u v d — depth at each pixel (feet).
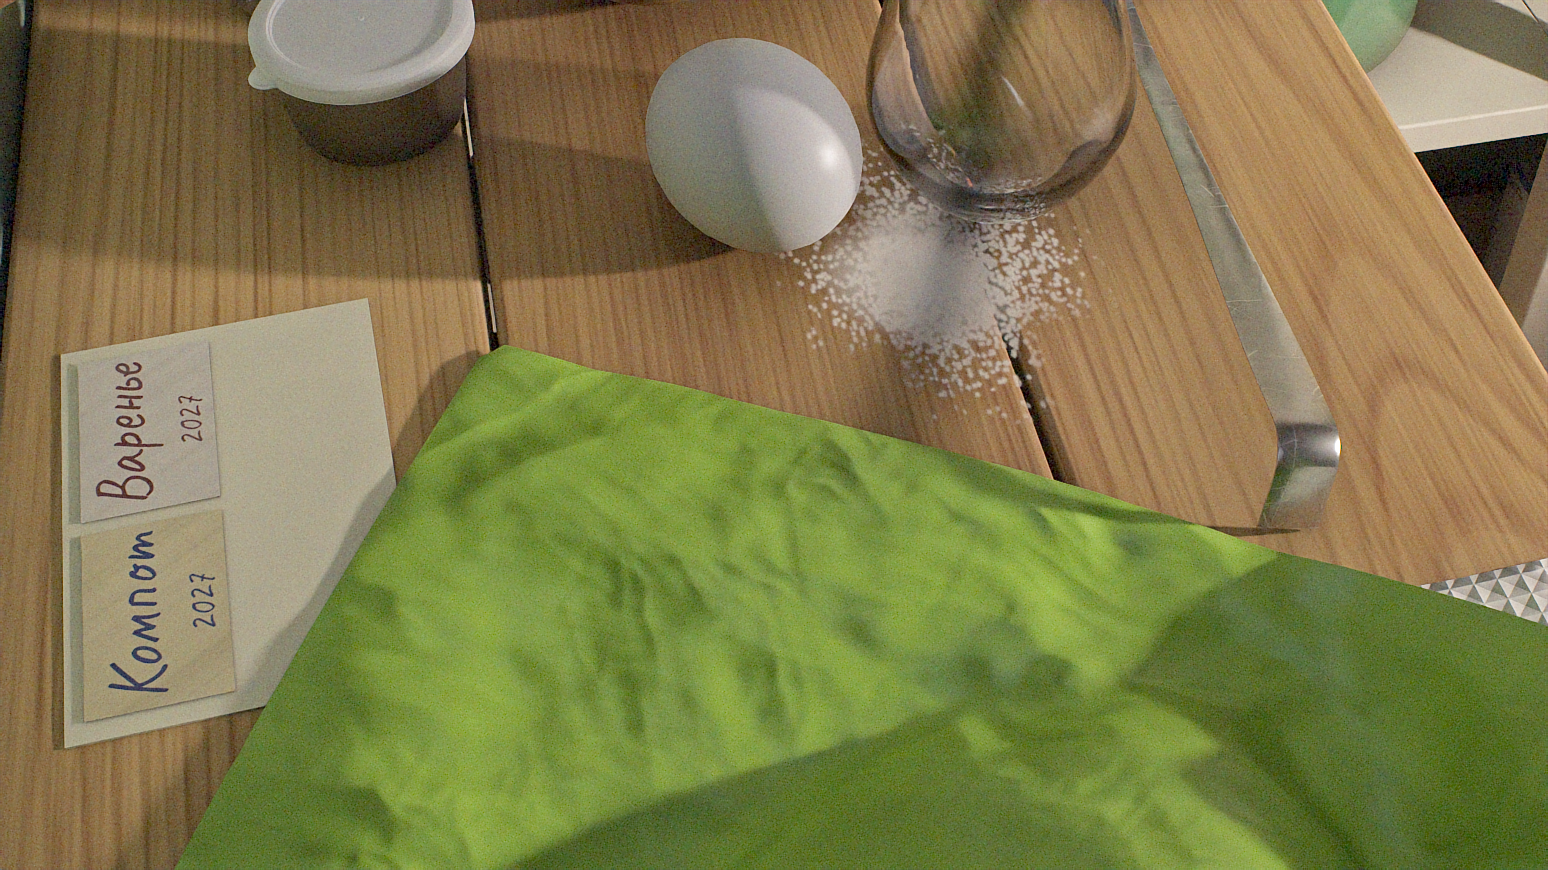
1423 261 2.138
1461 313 2.086
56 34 2.467
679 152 2.062
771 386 2.047
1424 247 2.152
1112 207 2.208
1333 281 2.122
